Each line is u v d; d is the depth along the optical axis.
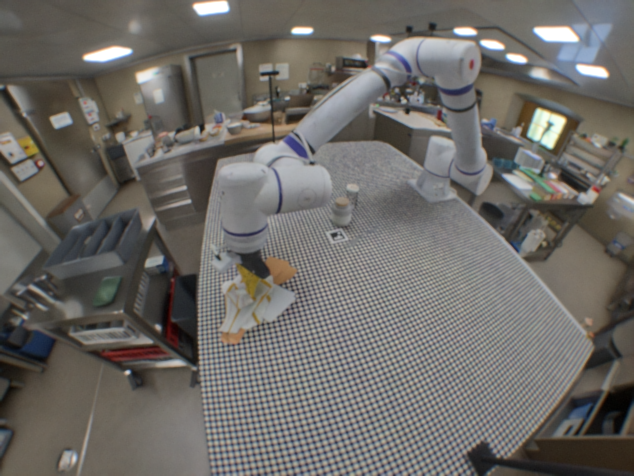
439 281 0.696
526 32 0.992
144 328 0.687
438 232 0.885
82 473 0.536
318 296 0.661
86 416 0.751
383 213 0.969
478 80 3.783
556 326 0.505
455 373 0.461
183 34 1.727
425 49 0.420
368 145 1.628
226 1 1.091
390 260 0.769
